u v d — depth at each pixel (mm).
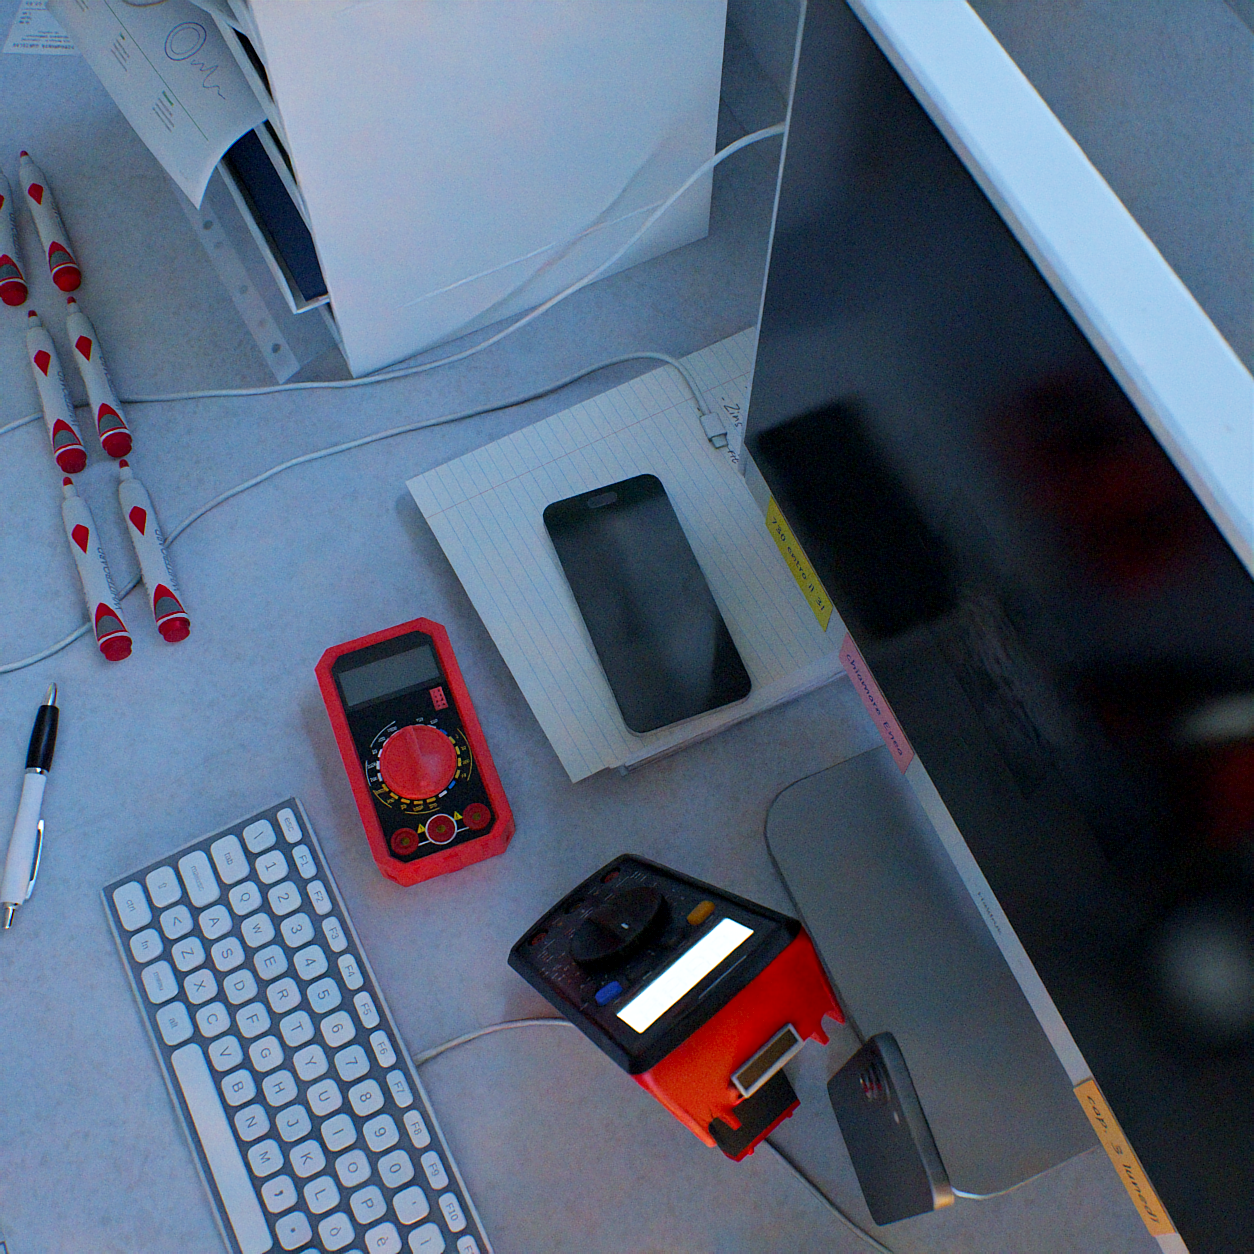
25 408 884
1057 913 587
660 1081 565
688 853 763
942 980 726
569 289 854
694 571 803
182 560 838
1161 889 492
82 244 940
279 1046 708
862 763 776
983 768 606
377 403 885
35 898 751
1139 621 441
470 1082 712
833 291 569
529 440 850
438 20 688
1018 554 502
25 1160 695
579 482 838
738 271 930
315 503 855
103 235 943
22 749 787
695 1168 695
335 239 780
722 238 942
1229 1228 537
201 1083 703
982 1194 682
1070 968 595
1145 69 634
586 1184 692
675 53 784
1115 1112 605
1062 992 613
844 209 531
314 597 828
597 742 769
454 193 795
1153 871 493
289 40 656
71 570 835
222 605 826
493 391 889
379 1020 713
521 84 750
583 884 738
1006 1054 710
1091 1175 693
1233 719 411
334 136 718
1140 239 420
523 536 822
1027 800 574
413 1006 728
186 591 830
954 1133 694
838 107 504
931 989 724
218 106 793
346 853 763
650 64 782
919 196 473
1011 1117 697
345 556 840
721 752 788
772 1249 679
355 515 851
